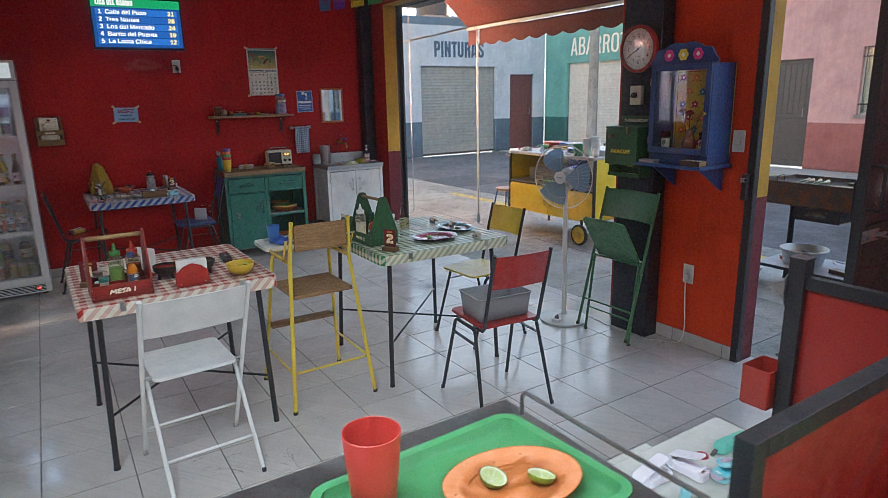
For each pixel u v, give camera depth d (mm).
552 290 4897
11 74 4637
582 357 3638
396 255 3121
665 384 3277
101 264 3058
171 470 2602
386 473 809
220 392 3297
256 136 6300
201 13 5807
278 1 6167
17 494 2458
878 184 1970
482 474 886
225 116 5907
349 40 6643
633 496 865
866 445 997
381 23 6420
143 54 5611
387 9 6386
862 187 1917
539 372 3453
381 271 5539
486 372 3468
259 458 2596
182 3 5704
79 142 5468
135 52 5573
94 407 3158
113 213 5722
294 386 3025
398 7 6489
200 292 2624
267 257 6122
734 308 3472
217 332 4157
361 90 6769
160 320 2296
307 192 6709
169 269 2745
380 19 6426
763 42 3118
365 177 6613
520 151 6945
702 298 3643
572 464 906
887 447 1050
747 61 3206
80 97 5408
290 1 6230
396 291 4959
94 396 3278
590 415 2979
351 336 4038
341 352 3785
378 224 3292
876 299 1332
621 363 3545
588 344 3825
